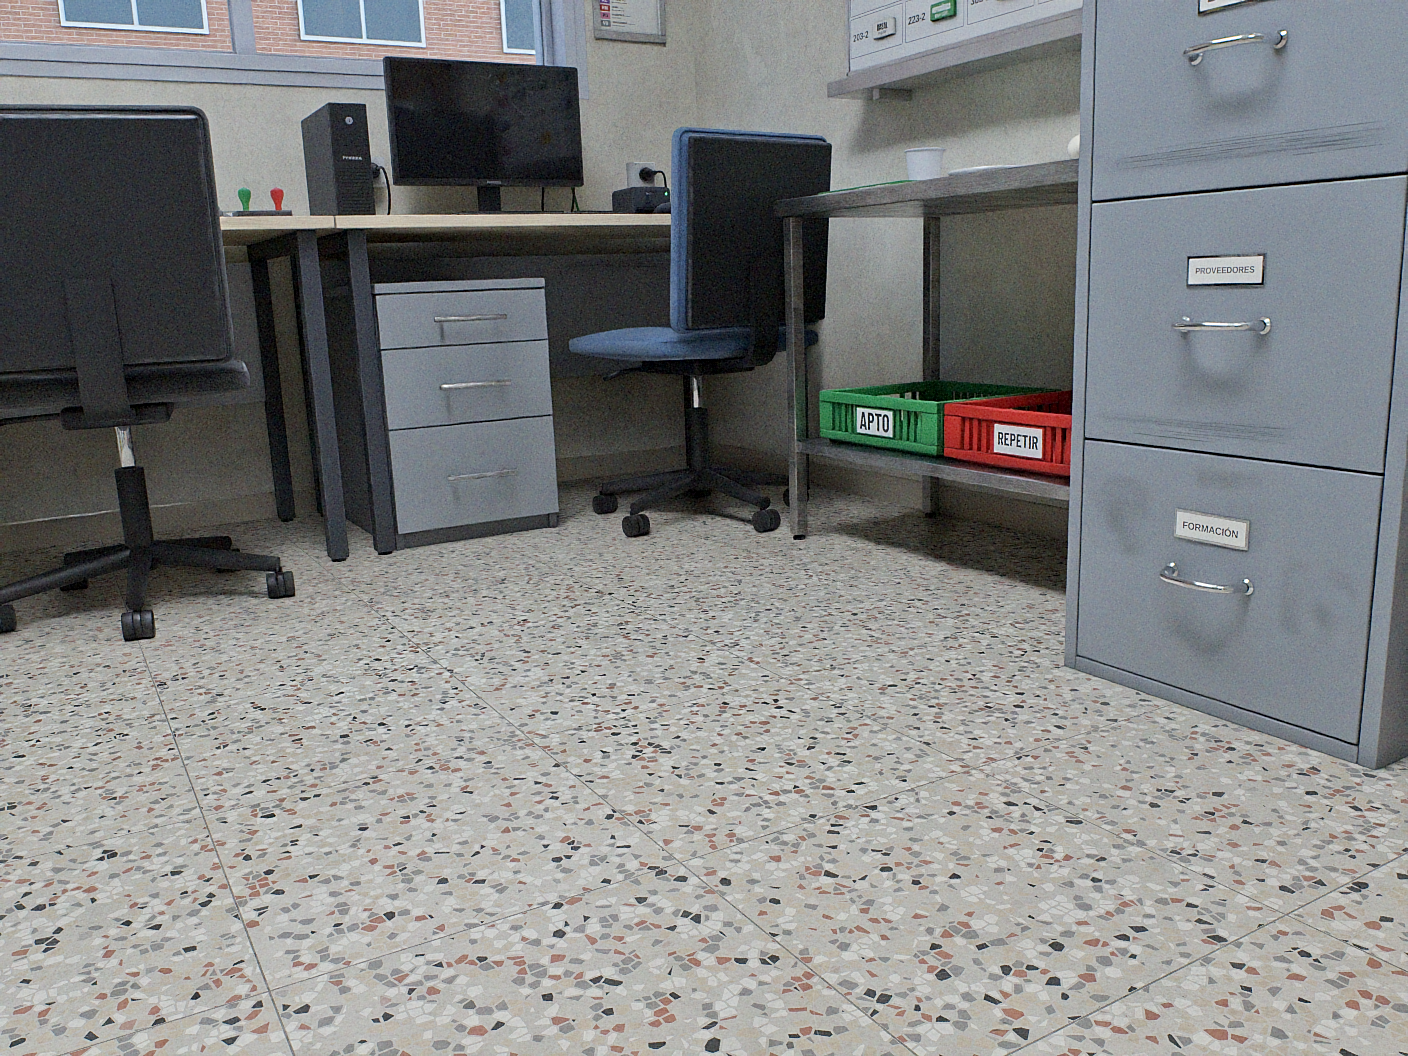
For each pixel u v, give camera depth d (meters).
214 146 2.886
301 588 2.331
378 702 1.657
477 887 1.129
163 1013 0.941
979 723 1.498
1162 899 1.059
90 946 1.043
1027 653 1.767
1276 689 1.402
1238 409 1.393
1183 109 1.397
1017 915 1.044
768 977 0.965
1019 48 2.259
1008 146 2.486
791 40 3.089
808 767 1.382
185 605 2.231
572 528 2.821
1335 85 1.233
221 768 1.440
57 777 1.427
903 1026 0.894
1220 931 1.003
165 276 1.916
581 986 0.962
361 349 2.497
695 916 1.063
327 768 1.429
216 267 1.968
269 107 2.935
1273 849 1.141
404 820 1.280
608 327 3.423
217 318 1.966
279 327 3.041
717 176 2.444
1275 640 1.394
